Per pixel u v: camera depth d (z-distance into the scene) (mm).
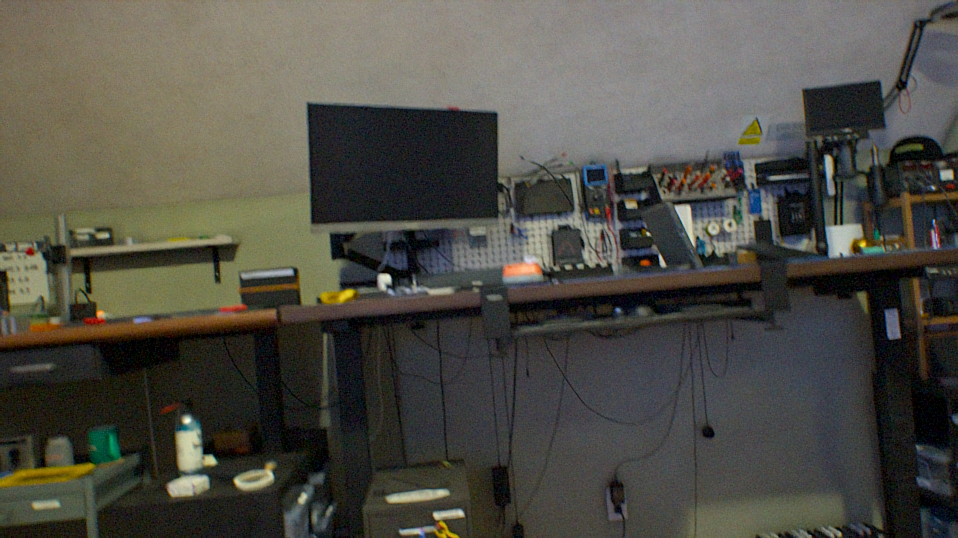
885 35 2361
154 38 2102
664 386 2609
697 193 2497
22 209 2462
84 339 1755
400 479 2056
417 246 2508
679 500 2599
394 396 2543
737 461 2618
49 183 2403
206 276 2513
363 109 2028
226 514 1688
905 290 2681
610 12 2201
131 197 2477
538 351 2582
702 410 2615
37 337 1741
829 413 2647
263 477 1798
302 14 2101
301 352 2527
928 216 2696
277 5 2075
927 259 1901
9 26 2033
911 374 2453
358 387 2073
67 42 2083
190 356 2501
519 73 2311
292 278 2152
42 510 1742
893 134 2652
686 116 2497
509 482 2484
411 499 1856
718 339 2628
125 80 2182
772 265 1866
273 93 2265
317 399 2525
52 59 2112
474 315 2046
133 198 2481
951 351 2385
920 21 2295
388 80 2278
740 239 2622
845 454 2646
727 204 2645
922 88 2524
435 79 2293
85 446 2468
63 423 2466
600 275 2444
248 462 2019
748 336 2636
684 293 2089
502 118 2421
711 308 1886
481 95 2351
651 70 2356
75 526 2458
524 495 2563
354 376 2073
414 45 2206
